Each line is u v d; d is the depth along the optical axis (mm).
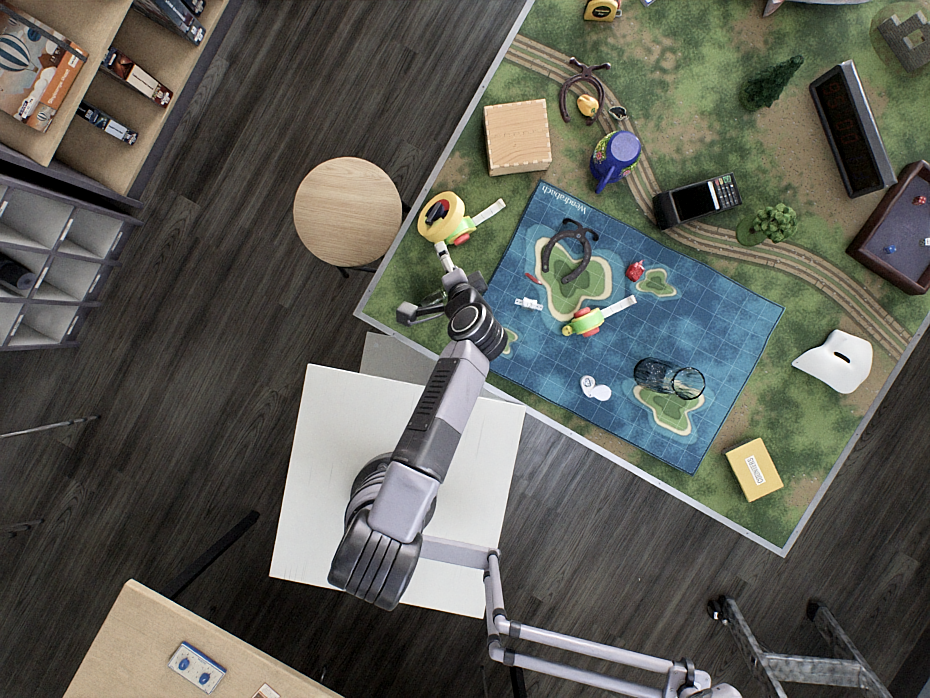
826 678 1815
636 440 1172
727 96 1139
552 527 2102
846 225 1147
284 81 2039
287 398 2097
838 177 1142
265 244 2070
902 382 2051
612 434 1173
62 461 2125
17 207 1729
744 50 1133
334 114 2042
